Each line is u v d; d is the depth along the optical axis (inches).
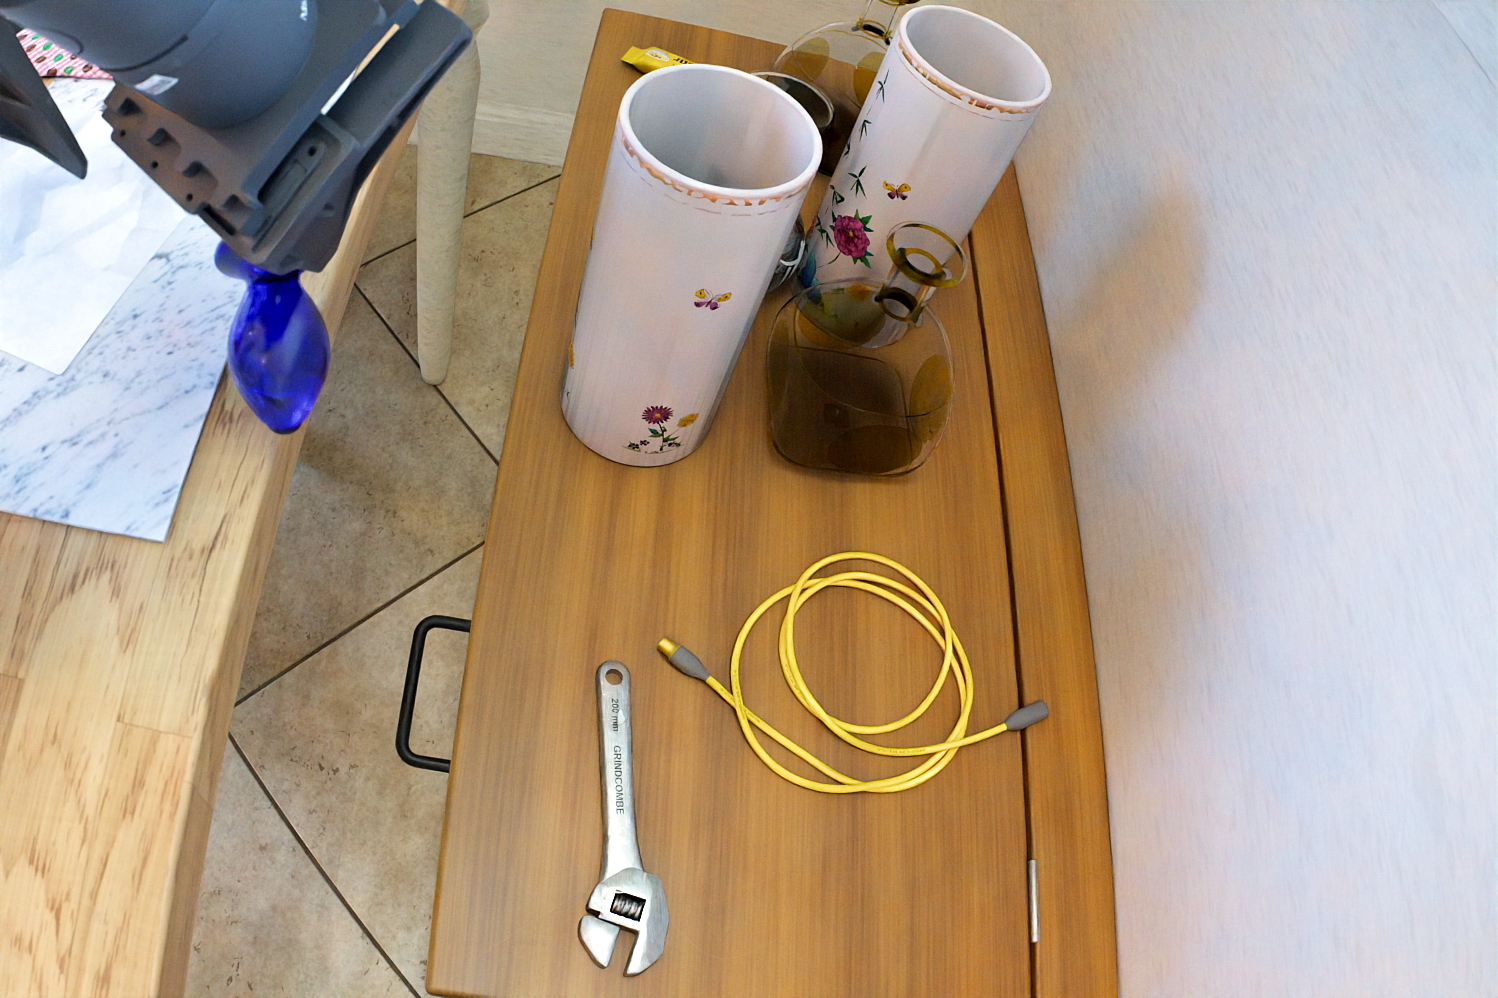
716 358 26.96
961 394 35.48
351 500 47.36
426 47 11.54
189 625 13.46
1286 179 24.74
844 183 31.03
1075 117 38.01
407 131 20.67
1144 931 26.01
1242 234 26.69
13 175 16.18
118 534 13.76
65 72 17.67
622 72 39.75
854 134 30.16
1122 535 31.37
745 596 29.56
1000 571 32.24
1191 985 23.37
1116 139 34.58
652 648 28.06
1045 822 28.36
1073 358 36.24
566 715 26.52
